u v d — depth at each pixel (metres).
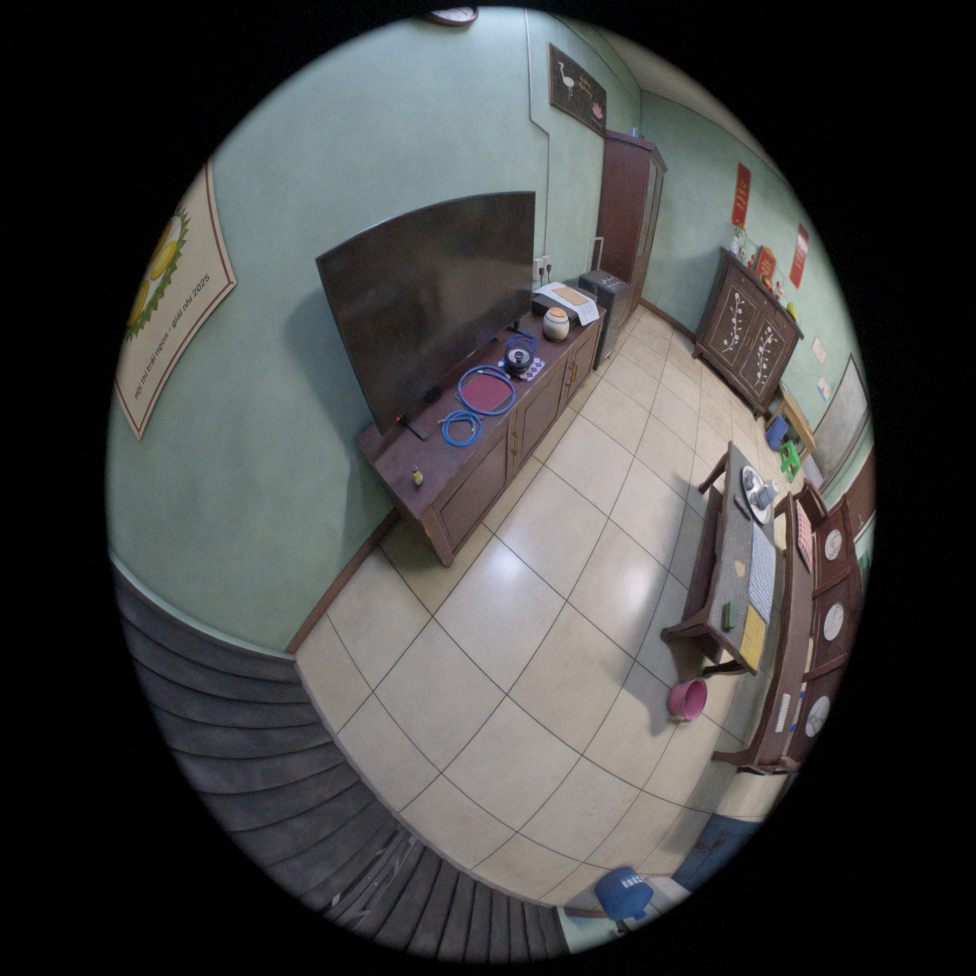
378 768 0.791
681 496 1.410
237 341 0.357
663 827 0.436
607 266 1.749
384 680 1.022
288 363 0.545
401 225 0.473
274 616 0.828
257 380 0.471
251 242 0.244
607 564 1.257
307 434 0.719
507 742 0.889
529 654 1.083
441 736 0.905
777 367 1.203
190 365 0.231
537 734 0.900
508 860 0.529
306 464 0.764
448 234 0.599
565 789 0.740
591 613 1.149
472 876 0.460
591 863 0.436
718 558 0.801
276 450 0.627
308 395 0.660
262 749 0.353
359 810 0.519
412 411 0.963
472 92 0.324
